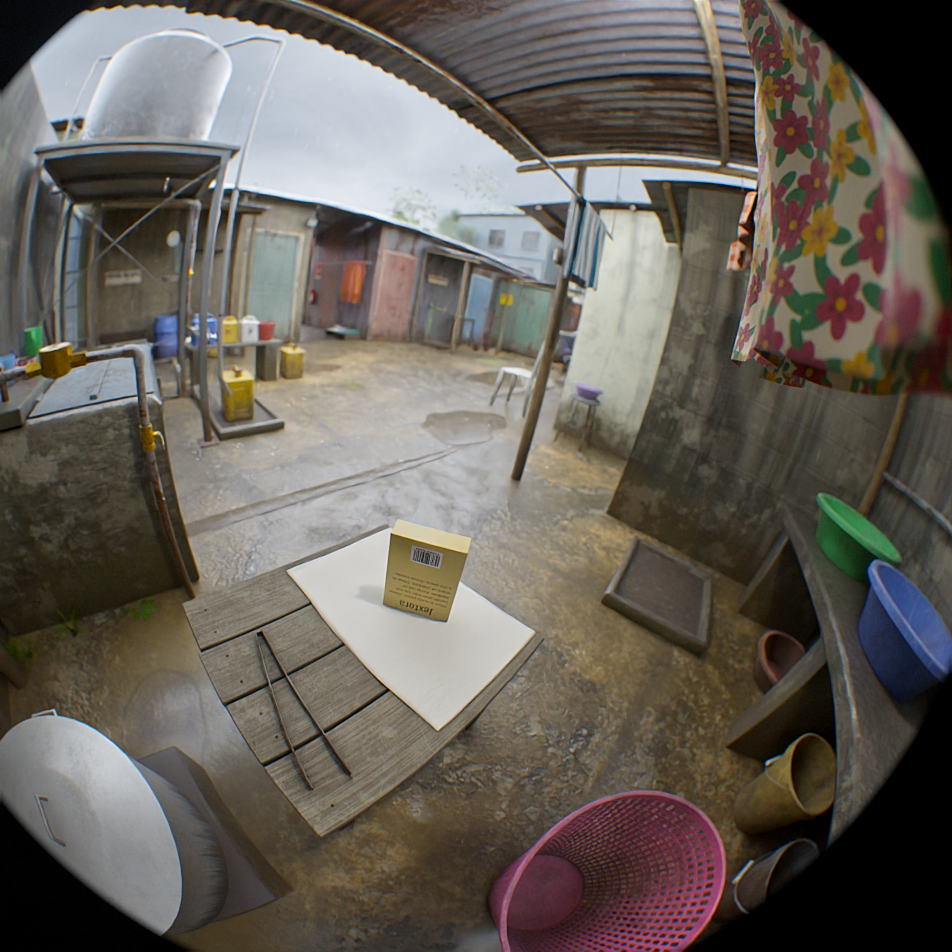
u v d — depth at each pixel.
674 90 0.637
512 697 0.876
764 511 1.311
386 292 7.017
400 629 0.589
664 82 0.615
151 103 0.761
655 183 1.365
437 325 8.582
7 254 0.514
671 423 1.661
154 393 0.781
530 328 9.381
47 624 0.530
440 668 0.521
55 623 0.559
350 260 7.076
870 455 0.769
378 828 0.453
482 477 2.249
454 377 5.055
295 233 4.980
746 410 1.334
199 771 0.411
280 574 0.654
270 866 0.271
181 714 0.573
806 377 0.192
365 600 0.640
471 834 0.457
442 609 0.609
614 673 0.958
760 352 0.224
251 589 0.595
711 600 1.218
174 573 0.948
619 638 1.115
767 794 0.252
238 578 1.113
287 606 0.583
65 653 0.508
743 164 0.875
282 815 0.424
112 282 3.051
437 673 0.510
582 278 1.305
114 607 0.766
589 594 1.350
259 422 2.337
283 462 1.976
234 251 4.305
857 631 0.323
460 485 2.105
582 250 1.246
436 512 1.795
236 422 2.267
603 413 3.116
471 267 8.593
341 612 0.598
